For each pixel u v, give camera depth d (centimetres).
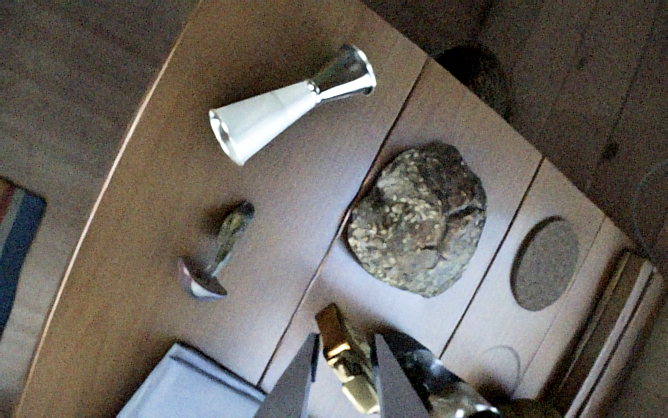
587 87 93.7
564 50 102.2
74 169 93.0
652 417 60.8
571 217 48.4
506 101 105.6
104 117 93.3
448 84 37.2
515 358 50.2
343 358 21.7
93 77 90.3
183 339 32.7
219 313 33.5
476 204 36.9
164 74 27.9
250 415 34.6
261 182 32.5
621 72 87.9
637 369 65.8
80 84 89.4
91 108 91.6
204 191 30.9
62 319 28.5
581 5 102.5
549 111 99.9
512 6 121.9
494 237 43.7
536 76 106.4
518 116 106.4
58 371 29.1
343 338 22.7
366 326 39.6
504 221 43.8
